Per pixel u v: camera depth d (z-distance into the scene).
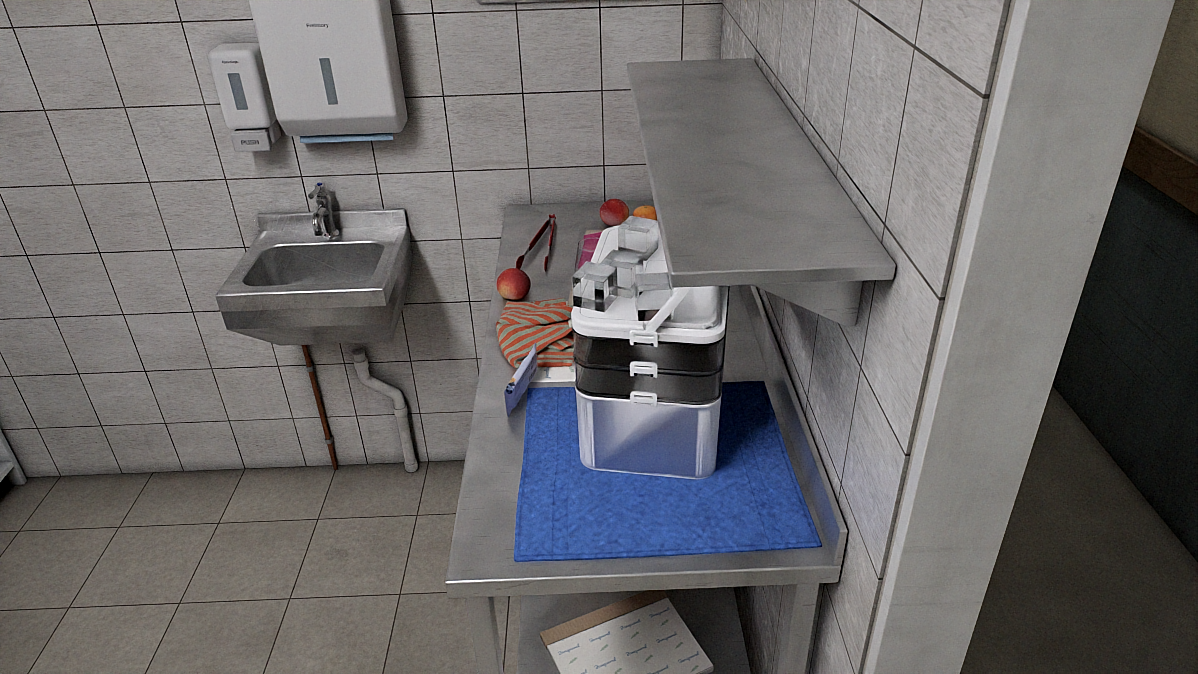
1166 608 2.193
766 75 1.564
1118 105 0.673
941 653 1.038
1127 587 2.253
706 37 2.063
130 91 2.094
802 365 1.376
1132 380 2.568
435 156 2.206
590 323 1.211
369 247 2.228
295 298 2.008
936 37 0.809
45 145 2.160
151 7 1.990
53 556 2.452
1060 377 2.964
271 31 1.902
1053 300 0.769
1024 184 0.707
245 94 2.011
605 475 1.352
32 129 2.137
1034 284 0.760
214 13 2.001
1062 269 0.752
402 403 2.580
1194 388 2.304
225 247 2.328
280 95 1.979
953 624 1.009
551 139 2.190
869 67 1.001
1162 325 2.424
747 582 1.198
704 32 2.057
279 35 1.907
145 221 2.280
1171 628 2.141
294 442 2.701
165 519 2.568
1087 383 2.803
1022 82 0.661
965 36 0.748
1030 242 0.737
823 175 1.151
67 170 2.198
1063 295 0.767
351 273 2.259
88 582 2.365
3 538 2.519
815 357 1.294
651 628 1.873
